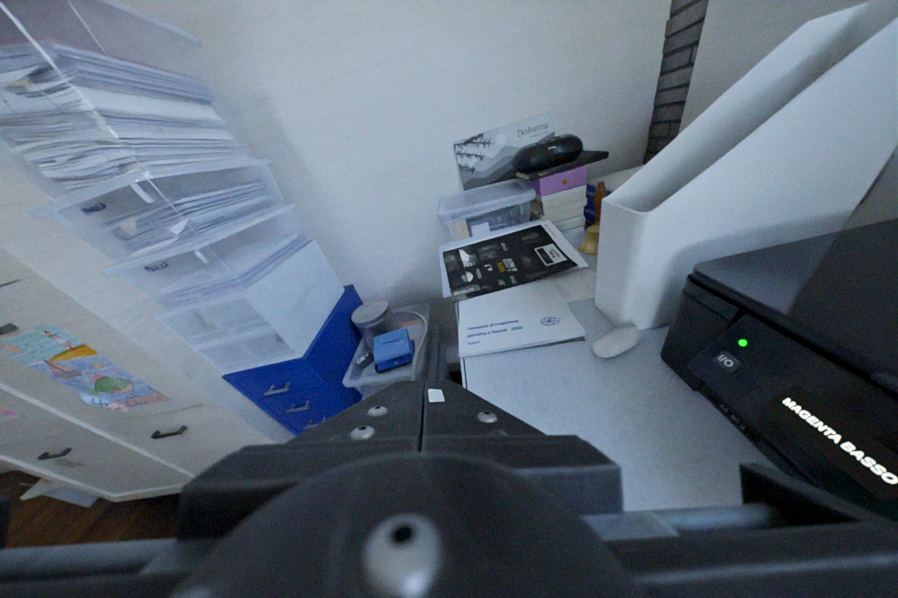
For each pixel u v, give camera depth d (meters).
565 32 0.629
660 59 0.662
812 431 0.166
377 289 1.057
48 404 0.691
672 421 0.268
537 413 0.313
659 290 0.333
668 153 0.316
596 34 0.632
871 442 0.145
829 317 0.173
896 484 0.136
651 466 0.242
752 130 0.304
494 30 0.624
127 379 0.635
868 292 0.180
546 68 0.667
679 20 0.590
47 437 0.789
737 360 0.208
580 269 0.549
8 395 0.651
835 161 0.248
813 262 0.216
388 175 0.807
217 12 0.595
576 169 0.618
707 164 0.325
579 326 0.390
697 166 0.326
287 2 0.589
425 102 0.702
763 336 0.197
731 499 0.210
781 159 0.246
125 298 0.557
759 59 0.458
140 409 0.714
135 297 0.574
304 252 0.790
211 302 0.565
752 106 0.290
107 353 0.583
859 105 0.222
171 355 0.613
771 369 0.189
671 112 0.668
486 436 0.051
